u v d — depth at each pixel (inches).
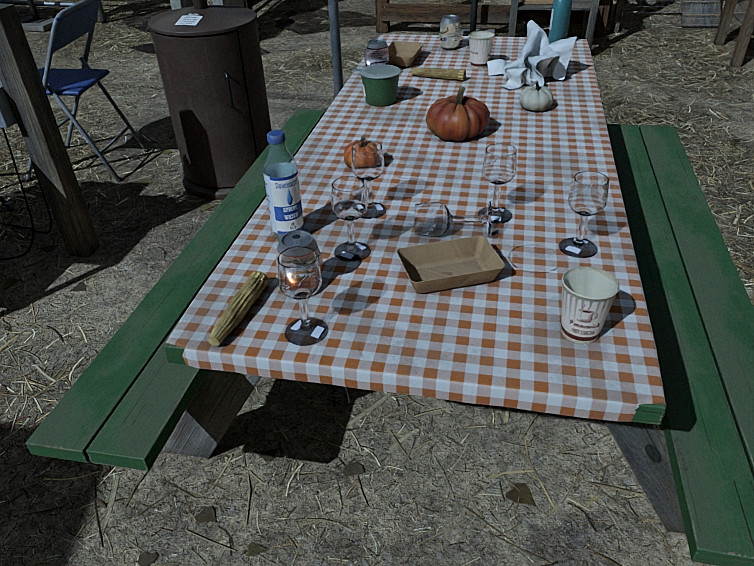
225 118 109.22
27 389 78.95
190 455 69.69
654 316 59.38
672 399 51.01
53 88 116.25
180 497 65.61
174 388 53.57
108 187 122.47
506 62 78.77
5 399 77.69
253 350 38.87
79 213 99.49
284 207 46.75
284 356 38.35
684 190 78.74
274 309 42.09
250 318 41.40
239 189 82.43
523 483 65.54
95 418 51.15
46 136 90.92
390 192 54.85
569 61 81.96
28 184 124.31
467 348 38.47
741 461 46.08
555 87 74.47
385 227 50.16
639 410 34.83
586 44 87.58
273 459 69.11
